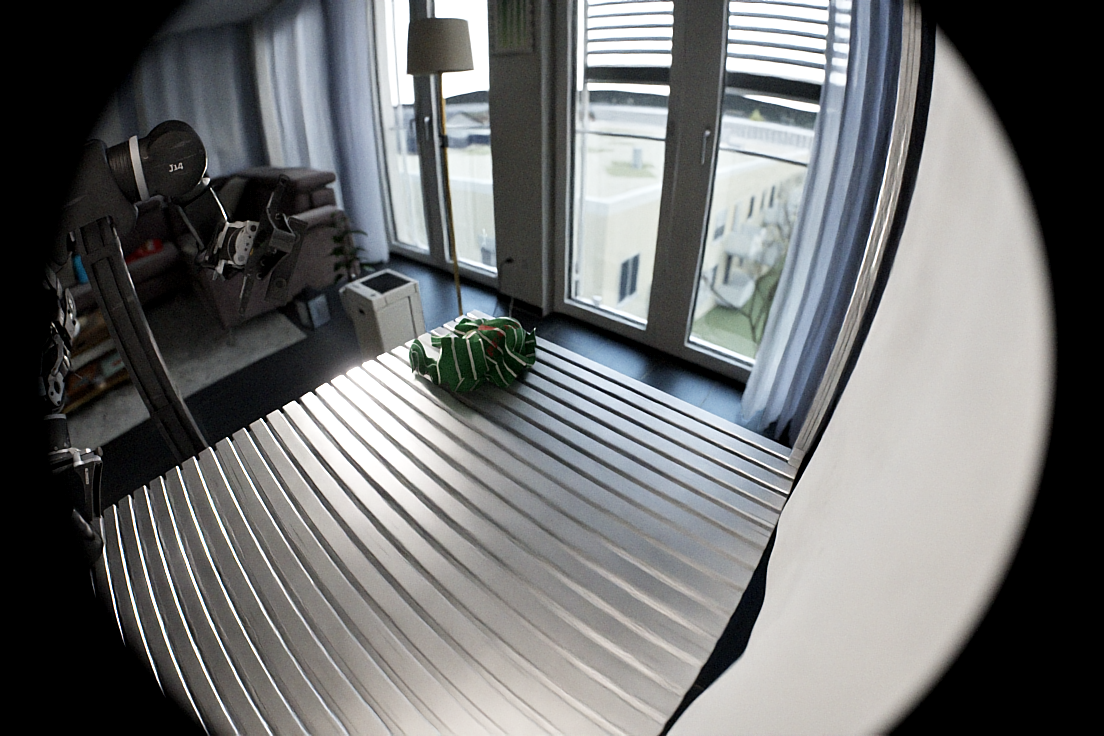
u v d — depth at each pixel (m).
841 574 0.126
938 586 0.061
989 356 0.071
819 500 0.327
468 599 0.400
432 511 0.495
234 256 0.427
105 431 1.522
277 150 3.808
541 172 2.049
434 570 0.427
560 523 0.483
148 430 1.584
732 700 0.169
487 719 0.306
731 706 0.164
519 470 0.553
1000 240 0.080
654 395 0.683
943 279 0.183
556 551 0.451
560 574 0.437
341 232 2.304
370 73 2.669
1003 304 0.069
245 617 0.351
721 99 1.451
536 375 0.746
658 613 0.385
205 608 0.348
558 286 2.421
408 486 0.540
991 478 0.056
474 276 2.874
